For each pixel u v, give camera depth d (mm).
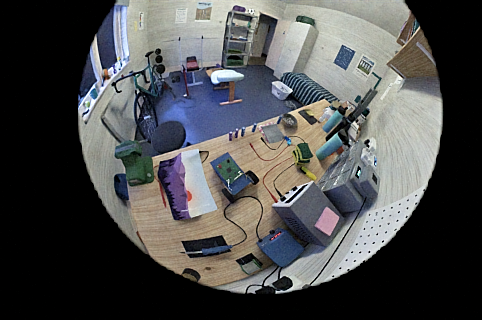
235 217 263
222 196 313
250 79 2880
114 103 442
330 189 267
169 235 112
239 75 1677
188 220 198
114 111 438
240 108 1897
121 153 158
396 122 309
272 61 3933
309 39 2281
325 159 549
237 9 1923
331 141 465
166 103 1495
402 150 162
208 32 2240
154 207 166
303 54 2600
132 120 813
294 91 2466
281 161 492
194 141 1204
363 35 1329
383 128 450
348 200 203
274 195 360
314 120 812
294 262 103
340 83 2287
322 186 345
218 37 2513
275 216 291
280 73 3265
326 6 1604
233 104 1931
